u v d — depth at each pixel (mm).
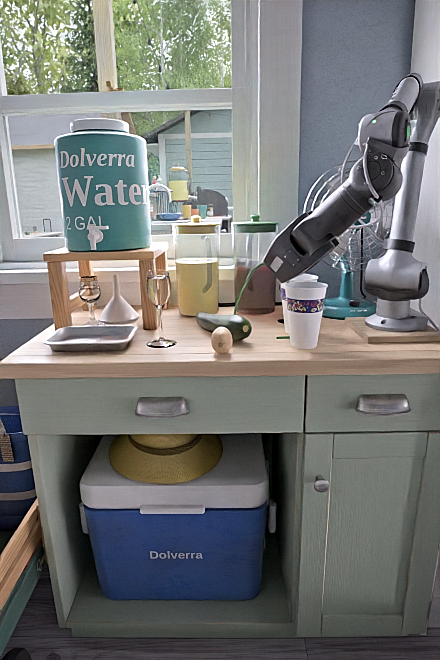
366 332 867
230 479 946
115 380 802
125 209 914
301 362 765
